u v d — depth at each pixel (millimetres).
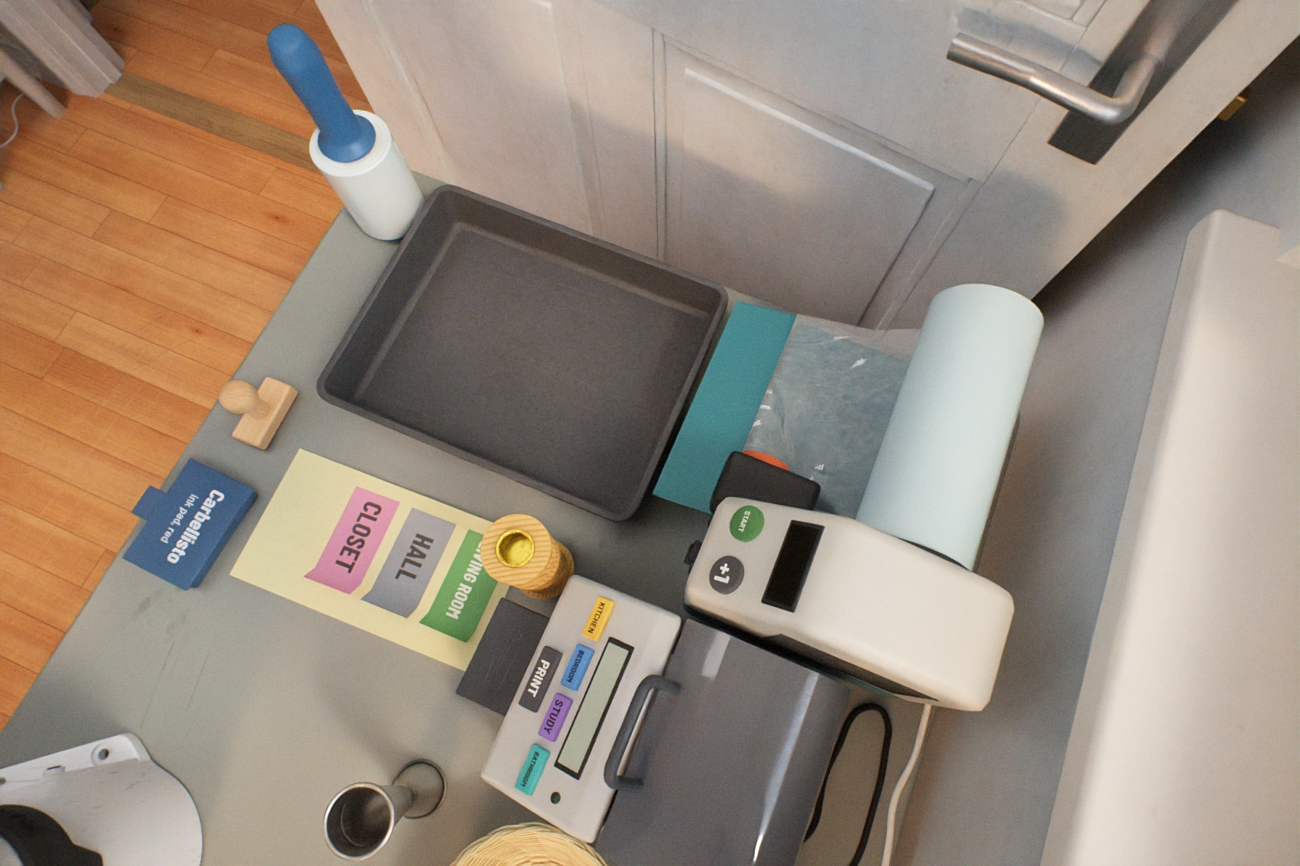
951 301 500
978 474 450
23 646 1330
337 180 624
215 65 1737
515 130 976
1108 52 479
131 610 613
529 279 707
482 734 585
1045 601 548
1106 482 529
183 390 1484
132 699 591
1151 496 394
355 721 587
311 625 610
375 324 661
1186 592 376
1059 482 606
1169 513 389
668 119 792
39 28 1537
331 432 662
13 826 442
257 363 683
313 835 562
